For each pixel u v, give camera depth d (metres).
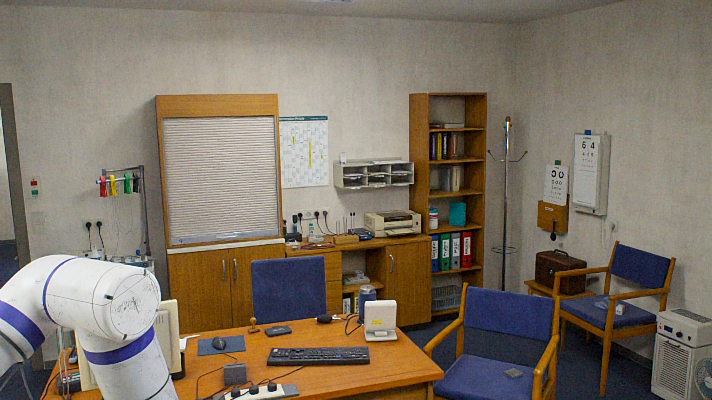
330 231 4.673
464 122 4.997
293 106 4.442
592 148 4.199
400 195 4.892
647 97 3.800
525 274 5.208
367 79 4.627
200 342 2.709
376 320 2.709
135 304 0.900
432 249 4.727
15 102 3.755
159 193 4.179
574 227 4.561
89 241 4.054
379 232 4.552
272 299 3.176
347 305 4.488
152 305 0.933
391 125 4.764
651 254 3.754
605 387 3.688
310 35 4.405
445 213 5.066
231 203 4.005
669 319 3.413
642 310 3.743
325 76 4.497
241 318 4.092
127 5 3.801
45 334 0.936
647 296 3.922
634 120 3.918
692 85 3.475
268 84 4.346
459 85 4.938
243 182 4.012
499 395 2.686
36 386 3.812
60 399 2.182
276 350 2.556
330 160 4.618
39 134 3.837
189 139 3.836
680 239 3.641
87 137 3.948
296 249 4.238
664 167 3.716
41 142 3.848
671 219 3.695
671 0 3.563
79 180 3.971
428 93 4.478
